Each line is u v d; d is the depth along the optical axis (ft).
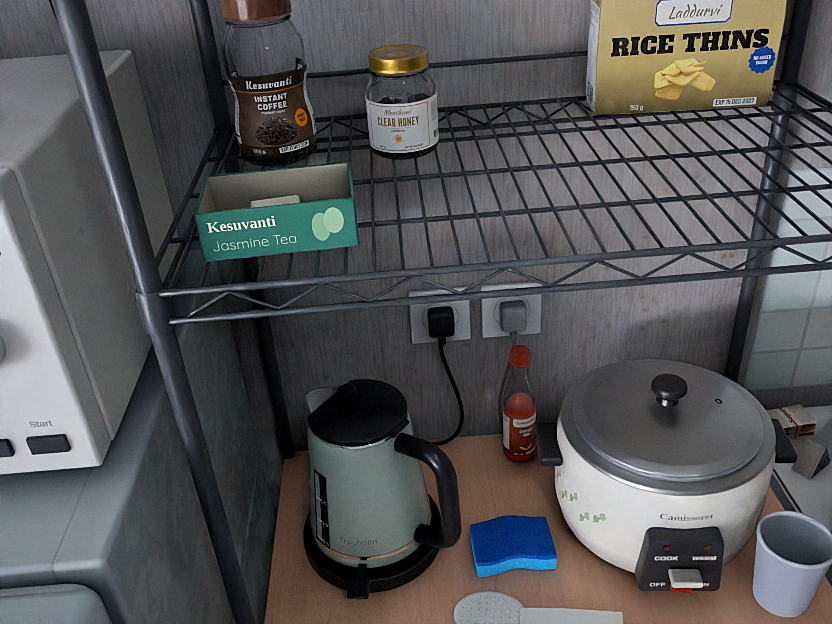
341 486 2.933
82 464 2.032
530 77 3.017
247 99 2.462
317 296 3.492
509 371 3.665
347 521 3.004
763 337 3.743
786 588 2.808
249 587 3.318
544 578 3.134
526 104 2.985
